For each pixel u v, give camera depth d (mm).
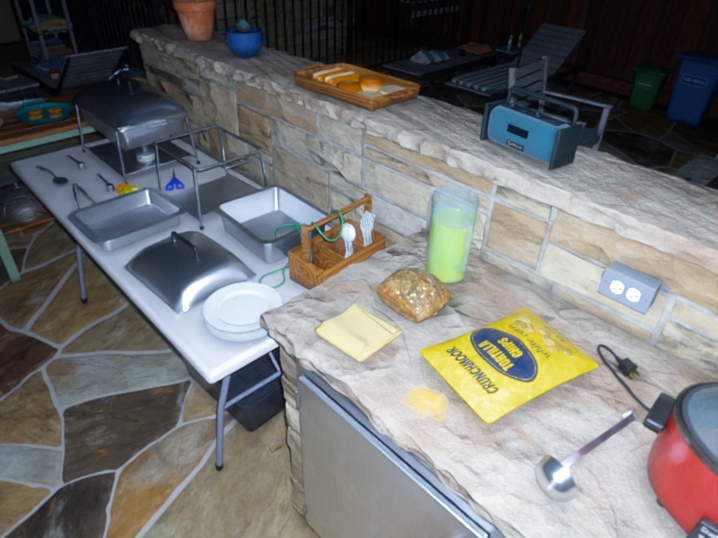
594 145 3853
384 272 1483
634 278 1189
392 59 7236
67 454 2016
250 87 2109
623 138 5005
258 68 2095
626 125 5313
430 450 1005
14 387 2283
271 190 2076
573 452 1008
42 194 2193
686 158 4647
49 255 3125
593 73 6369
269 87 1975
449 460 988
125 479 1939
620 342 1269
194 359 1440
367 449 1188
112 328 2615
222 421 1867
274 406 2155
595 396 1126
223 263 1687
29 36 7352
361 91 1801
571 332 1295
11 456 1999
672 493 869
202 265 1657
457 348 1161
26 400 2226
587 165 1393
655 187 1295
